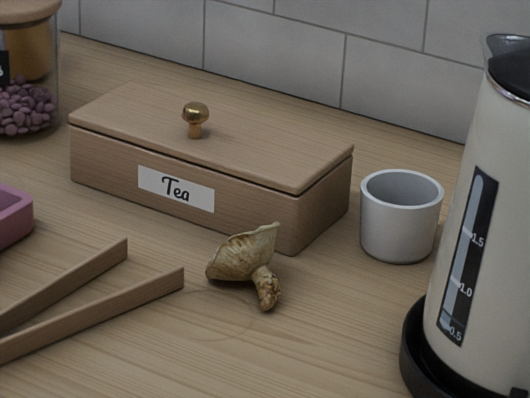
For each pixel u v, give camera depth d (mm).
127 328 880
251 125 1026
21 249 963
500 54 808
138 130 1010
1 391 812
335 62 1184
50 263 948
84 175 1048
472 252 768
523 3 1065
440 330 804
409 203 999
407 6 1123
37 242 973
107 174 1034
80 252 963
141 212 1020
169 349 861
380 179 989
